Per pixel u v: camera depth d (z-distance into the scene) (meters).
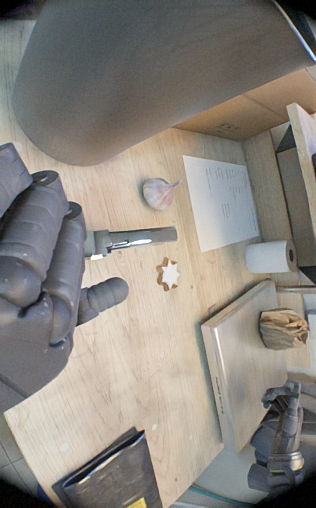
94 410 0.313
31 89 0.218
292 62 0.122
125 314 0.365
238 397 0.466
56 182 0.075
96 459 0.297
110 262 0.358
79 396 0.302
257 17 0.092
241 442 0.463
